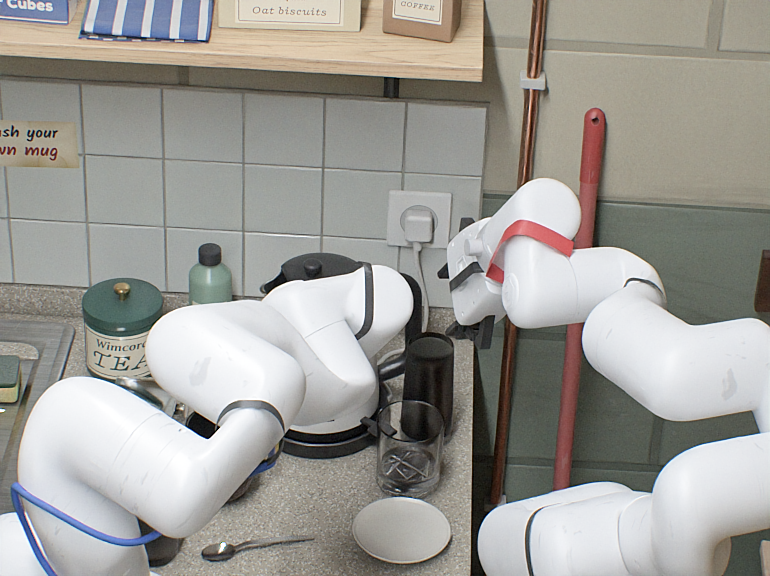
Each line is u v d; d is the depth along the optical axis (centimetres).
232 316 179.9
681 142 267.0
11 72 264.6
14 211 275.0
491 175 270.8
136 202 273.5
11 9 242.5
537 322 206.7
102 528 174.5
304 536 247.1
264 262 278.2
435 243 274.4
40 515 172.0
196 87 263.9
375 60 239.3
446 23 242.1
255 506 252.0
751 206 272.2
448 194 270.5
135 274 280.0
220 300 272.5
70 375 272.5
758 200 271.5
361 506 252.8
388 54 240.7
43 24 243.1
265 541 245.2
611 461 296.9
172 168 270.4
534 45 257.0
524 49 260.3
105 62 263.3
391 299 204.5
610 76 262.0
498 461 294.3
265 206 273.1
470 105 263.9
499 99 264.4
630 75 261.8
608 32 258.5
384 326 203.6
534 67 258.8
